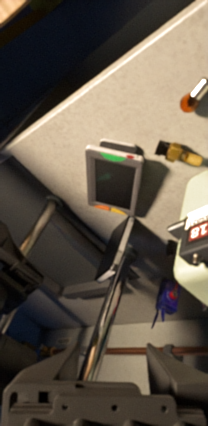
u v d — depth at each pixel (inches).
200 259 13.18
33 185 23.65
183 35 13.92
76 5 47.03
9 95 61.62
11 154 22.17
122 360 33.78
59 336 43.31
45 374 6.15
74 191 23.08
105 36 48.95
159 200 21.33
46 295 37.62
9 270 17.94
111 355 35.20
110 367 34.15
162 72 15.29
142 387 30.13
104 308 22.70
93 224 25.28
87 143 19.58
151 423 5.13
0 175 23.89
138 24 41.10
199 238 13.04
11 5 14.22
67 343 41.23
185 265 14.15
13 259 17.86
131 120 17.58
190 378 6.10
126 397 5.20
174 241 23.97
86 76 48.08
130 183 19.73
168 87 15.72
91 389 5.61
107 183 20.38
